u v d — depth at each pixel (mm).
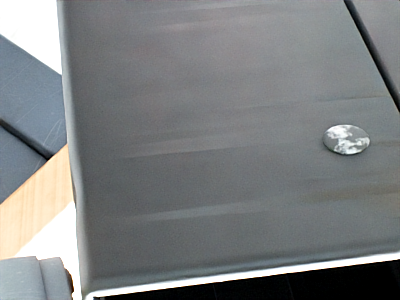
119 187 141
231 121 152
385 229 134
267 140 148
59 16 177
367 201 138
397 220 135
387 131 149
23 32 1752
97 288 128
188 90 158
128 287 128
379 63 163
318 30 170
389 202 138
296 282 270
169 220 136
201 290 268
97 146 148
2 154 549
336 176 142
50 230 499
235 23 172
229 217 136
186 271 129
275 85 158
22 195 509
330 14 174
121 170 144
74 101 157
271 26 171
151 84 159
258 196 139
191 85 159
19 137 555
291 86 158
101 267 130
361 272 272
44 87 560
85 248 133
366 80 159
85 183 142
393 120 151
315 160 144
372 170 143
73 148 149
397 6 175
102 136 150
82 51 167
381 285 268
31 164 542
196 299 266
